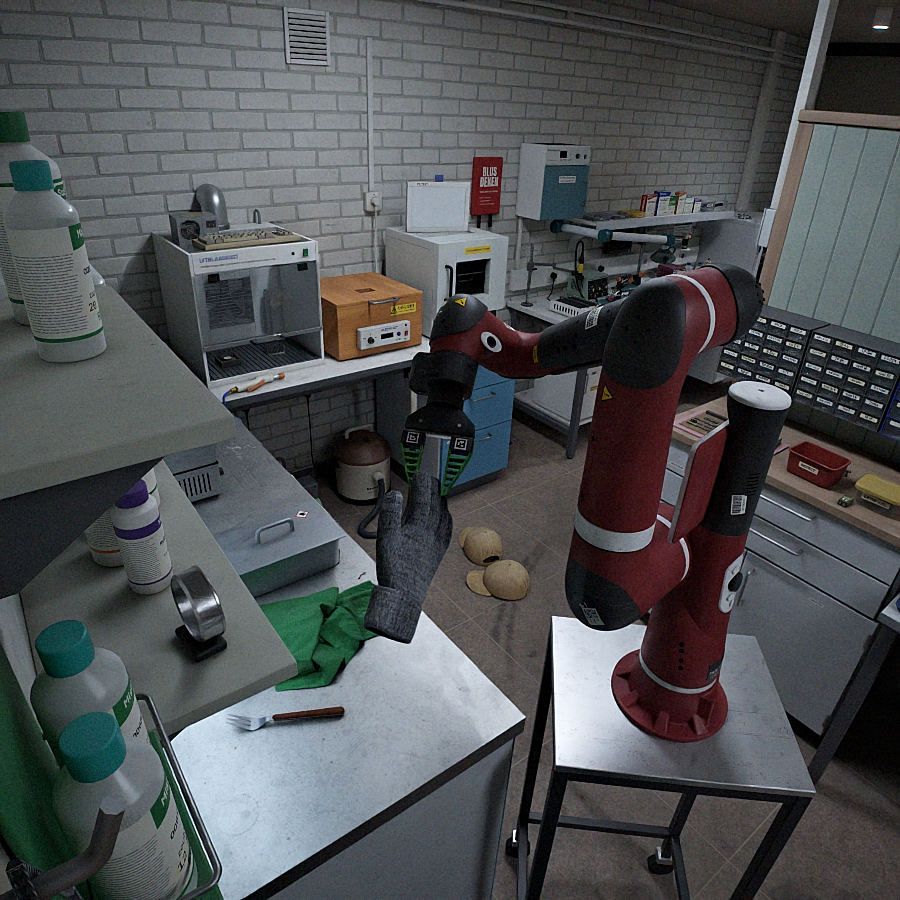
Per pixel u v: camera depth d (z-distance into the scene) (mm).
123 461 499
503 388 3152
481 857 1267
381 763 1016
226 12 2310
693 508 876
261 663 709
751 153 4615
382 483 3160
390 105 2855
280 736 1050
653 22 3581
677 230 4514
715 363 4357
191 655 705
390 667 1193
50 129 2137
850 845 1785
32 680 630
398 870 1069
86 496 551
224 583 823
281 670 705
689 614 1007
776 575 2010
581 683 1164
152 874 405
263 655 720
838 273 2036
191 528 923
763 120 4534
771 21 3906
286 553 1340
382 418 3462
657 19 3589
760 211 5102
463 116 3107
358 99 2755
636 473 767
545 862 1158
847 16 3480
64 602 776
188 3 2224
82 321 624
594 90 3532
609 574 842
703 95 4102
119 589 802
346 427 3471
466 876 1263
